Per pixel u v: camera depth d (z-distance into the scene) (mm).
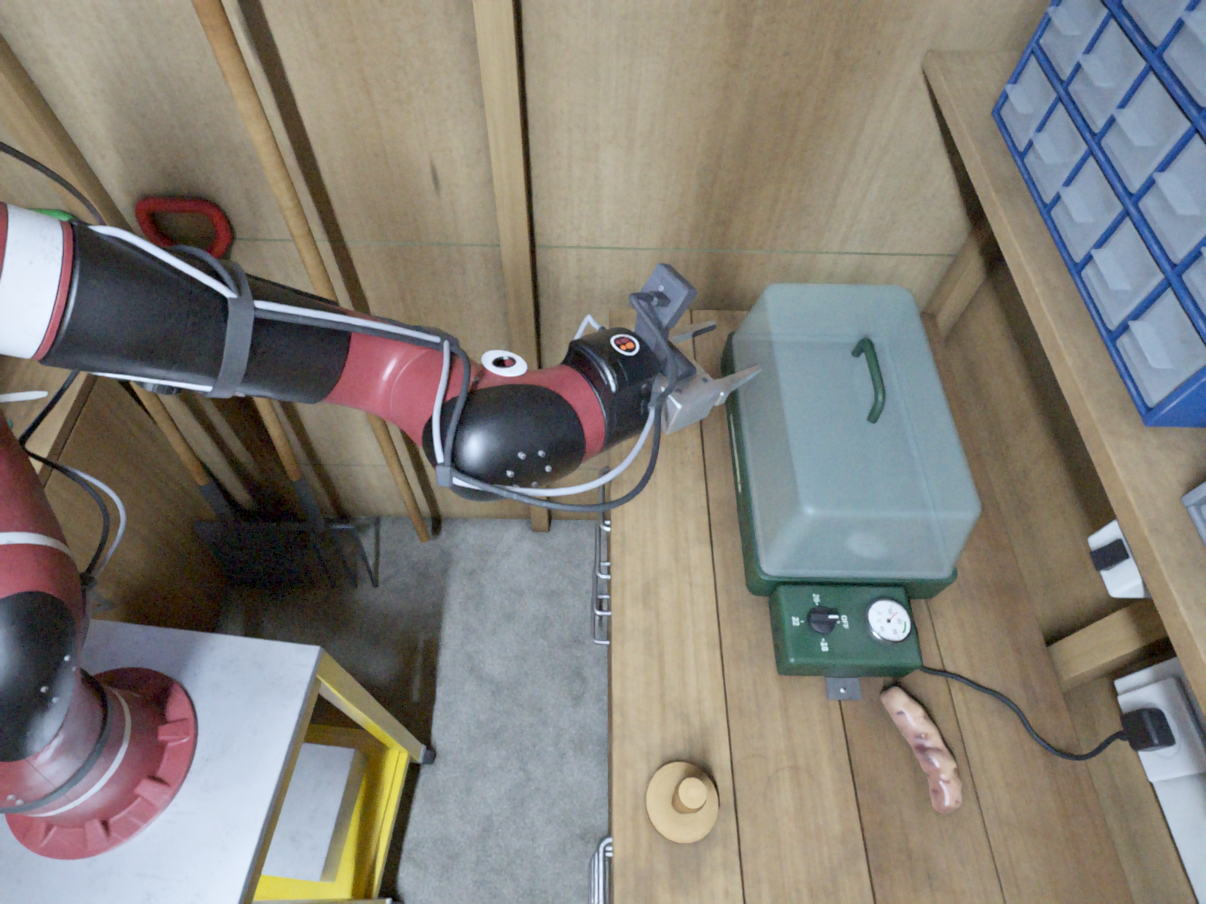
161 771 841
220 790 840
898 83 901
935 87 805
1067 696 922
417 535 1751
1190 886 736
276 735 874
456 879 1510
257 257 1157
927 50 866
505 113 897
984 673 876
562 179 1025
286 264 1170
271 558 1739
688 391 617
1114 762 841
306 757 1338
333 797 1303
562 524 1961
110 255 432
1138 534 501
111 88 916
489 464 511
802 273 1177
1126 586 525
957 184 1028
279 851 1256
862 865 763
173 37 860
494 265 1167
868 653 826
